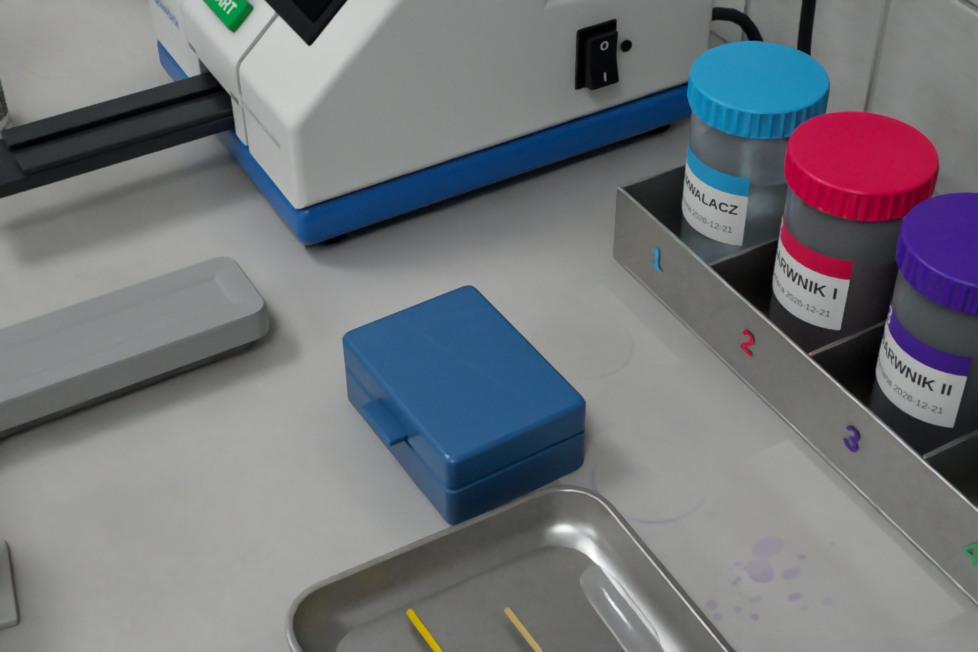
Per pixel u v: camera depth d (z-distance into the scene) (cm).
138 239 69.3
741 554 54.5
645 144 75.1
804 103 59.3
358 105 63.9
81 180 73.0
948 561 53.1
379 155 66.1
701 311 62.6
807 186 55.8
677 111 74.3
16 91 79.4
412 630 51.7
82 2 86.9
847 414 55.6
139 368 59.8
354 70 62.7
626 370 62.2
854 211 55.1
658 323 64.5
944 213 53.6
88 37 83.7
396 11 62.1
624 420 59.9
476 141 68.5
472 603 52.6
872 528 55.4
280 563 54.3
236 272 63.4
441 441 54.0
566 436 56.0
